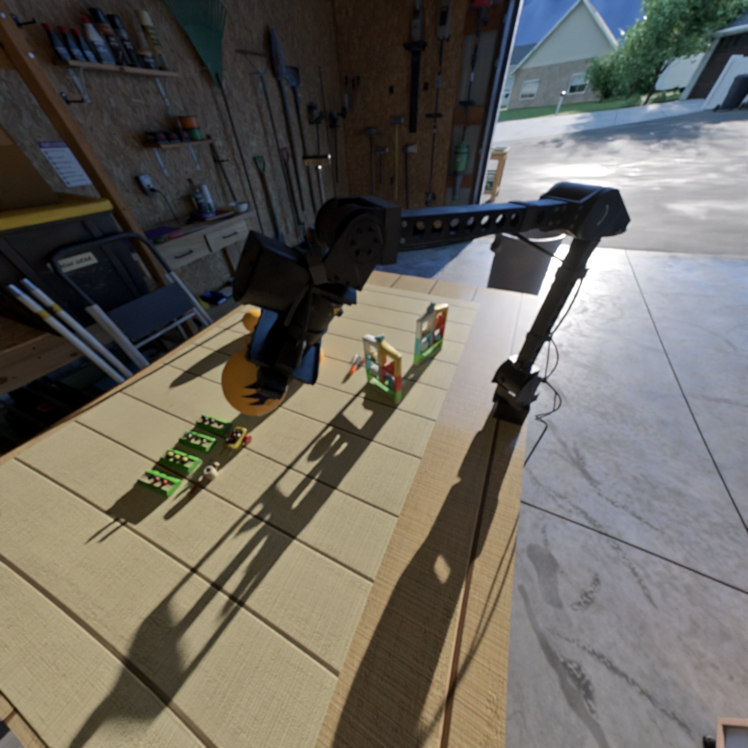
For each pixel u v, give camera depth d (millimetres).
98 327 1436
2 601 583
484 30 3018
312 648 499
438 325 980
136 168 2115
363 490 698
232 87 2577
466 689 461
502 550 592
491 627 509
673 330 2462
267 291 283
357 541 616
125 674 496
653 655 1085
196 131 2252
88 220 1209
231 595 558
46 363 1314
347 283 310
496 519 636
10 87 1621
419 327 909
